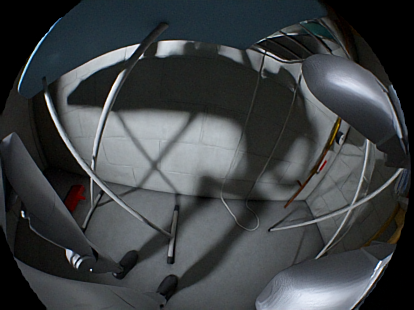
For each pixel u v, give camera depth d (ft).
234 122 1.719
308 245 1.877
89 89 1.117
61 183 1.917
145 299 0.270
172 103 1.531
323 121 1.476
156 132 1.815
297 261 1.591
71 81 0.821
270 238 2.127
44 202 0.188
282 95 1.358
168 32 0.499
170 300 1.027
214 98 1.495
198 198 2.775
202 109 1.602
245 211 2.662
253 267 1.622
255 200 2.972
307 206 2.984
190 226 2.201
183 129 1.800
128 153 2.049
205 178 2.453
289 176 2.445
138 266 1.372
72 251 0.380
